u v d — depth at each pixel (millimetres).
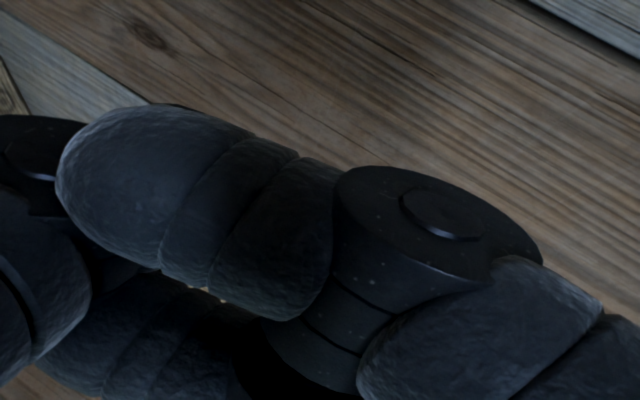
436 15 127
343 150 194
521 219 168
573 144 134
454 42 130
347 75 161
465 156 160
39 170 53
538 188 153
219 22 177
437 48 135
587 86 119
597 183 140
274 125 208
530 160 146
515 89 131
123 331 61
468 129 150
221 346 62
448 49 133
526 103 132
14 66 328
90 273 56
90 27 232
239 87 201
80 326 60
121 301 63
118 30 220
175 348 61
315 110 185
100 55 248
